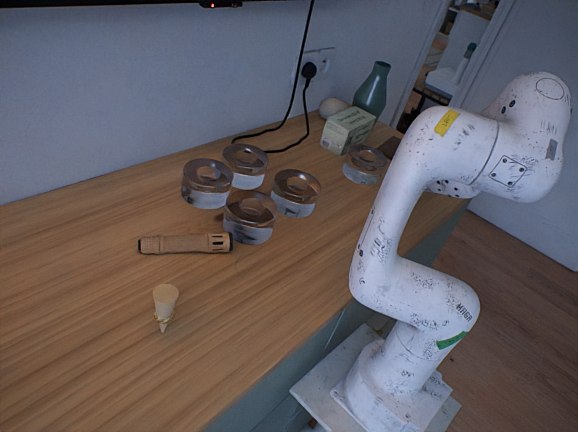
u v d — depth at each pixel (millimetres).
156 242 653
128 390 501
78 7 597
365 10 1117
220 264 683
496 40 2204
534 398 1649
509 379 1691
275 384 683
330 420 684
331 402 707
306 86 1069
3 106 598
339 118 1022
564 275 2305
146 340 554
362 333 830
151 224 716
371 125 1081
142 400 496
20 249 618
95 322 557
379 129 1200
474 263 2208
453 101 2451
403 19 1292
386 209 522
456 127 479
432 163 492
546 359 1816
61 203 706
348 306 756
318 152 1025
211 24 781
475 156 478
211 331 586
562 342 1914
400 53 1405
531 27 2053
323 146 1045
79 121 697
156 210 745
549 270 2309
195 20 751
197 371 538
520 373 1727
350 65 1217
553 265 2353
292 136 1056
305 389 715
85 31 623
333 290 695
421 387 672
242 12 818
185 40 759
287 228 787
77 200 720
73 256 630
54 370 499
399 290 550
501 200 2440
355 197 914
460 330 555
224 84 892
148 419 482
